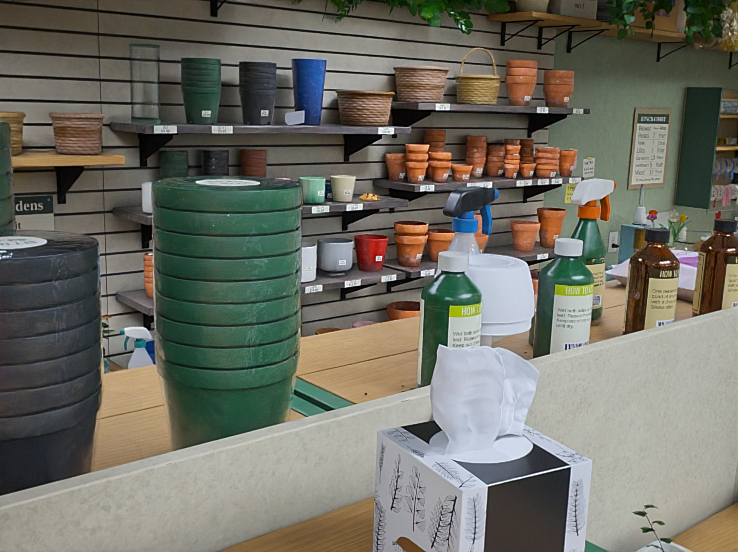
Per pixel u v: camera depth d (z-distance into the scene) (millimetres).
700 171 5224
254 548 652
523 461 572
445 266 966
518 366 619
